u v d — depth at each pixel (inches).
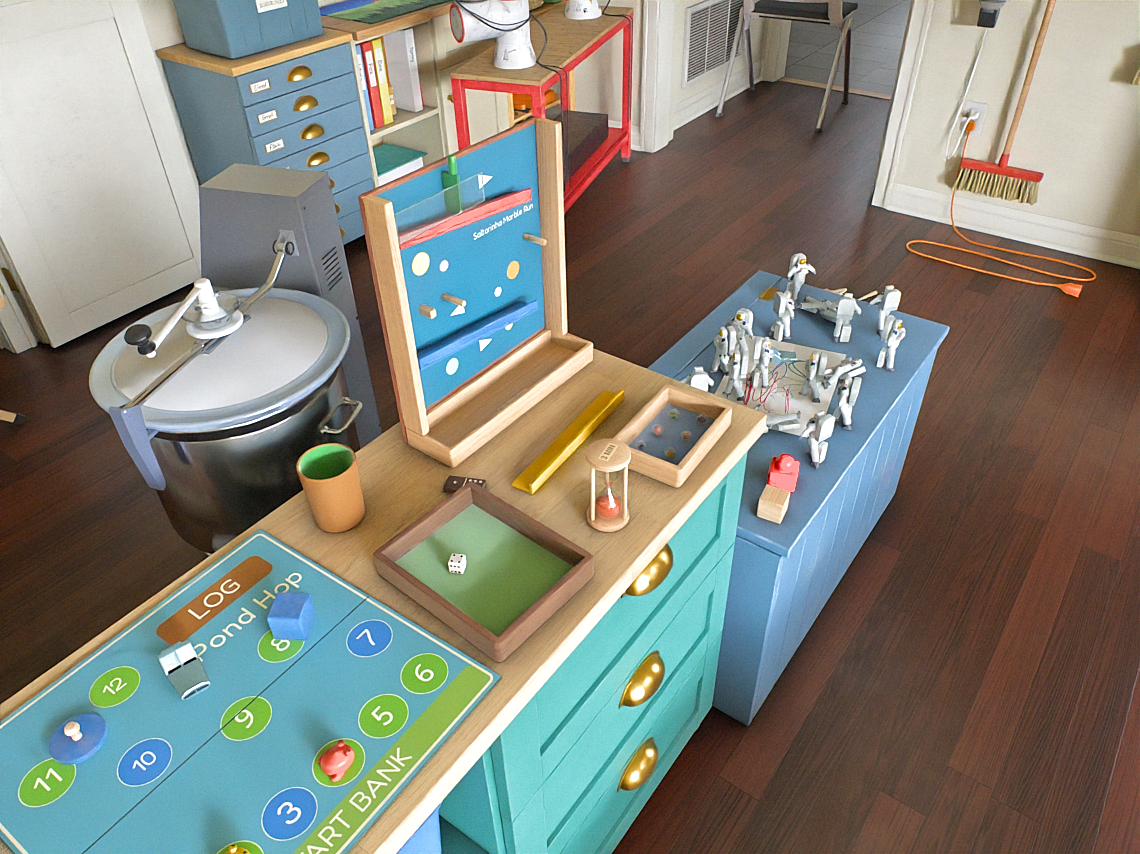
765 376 64.38
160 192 112.27
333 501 37.20
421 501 40.07
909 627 71.17
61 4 94.88
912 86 123.60
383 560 35.48
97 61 100.30
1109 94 110.51
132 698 31.85
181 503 48.29
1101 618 71.41
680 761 62.24
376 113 124.16
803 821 58.54
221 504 47.63
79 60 98.67
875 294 114.36
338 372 49.63
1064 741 62.74
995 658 68.56
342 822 27.94
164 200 113.12
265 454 46.37
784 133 162.83
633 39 147.49
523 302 46.36
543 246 46.17
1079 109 113.35
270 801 28.56
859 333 70.79
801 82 186.78
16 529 82.96
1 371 104.86
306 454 37.82
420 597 34.61
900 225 130.54
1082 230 120.40
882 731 63.73
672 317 110.99
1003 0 107.68
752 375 65.06
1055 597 73.28
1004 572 75.62
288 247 52.28
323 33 112.52
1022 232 125.20
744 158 153.40
